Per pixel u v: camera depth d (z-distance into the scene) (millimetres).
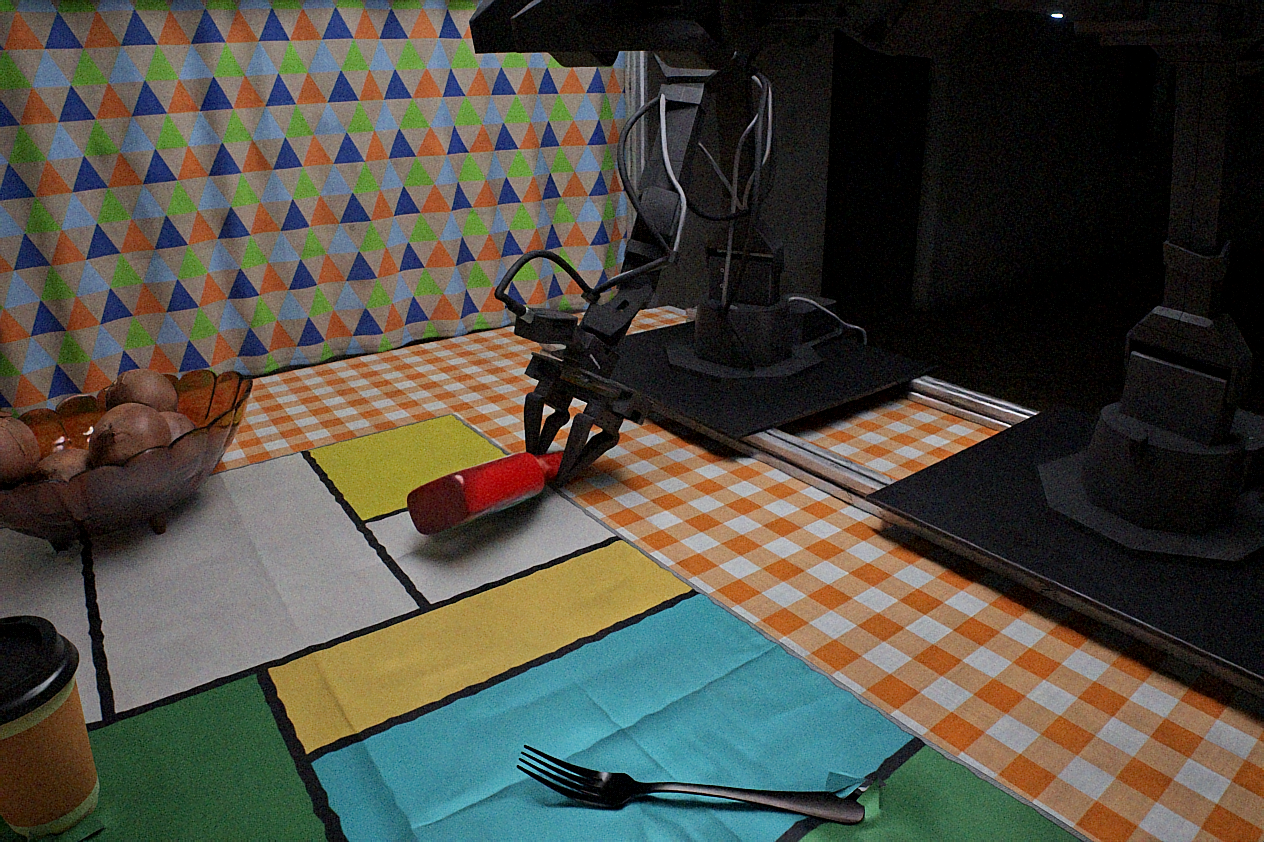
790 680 541
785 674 547
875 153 4164
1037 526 658
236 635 584
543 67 1313
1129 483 636
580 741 490
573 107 1362
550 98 1340
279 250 1145
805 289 3941
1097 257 6051
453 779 459
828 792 442
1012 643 569
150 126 979
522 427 971
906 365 1064
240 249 1102
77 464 658
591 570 676
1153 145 6316
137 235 1020
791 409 919
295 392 1096
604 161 1422
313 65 1092
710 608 623
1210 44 501
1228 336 582
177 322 1074
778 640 583
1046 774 449
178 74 991
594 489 817
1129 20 444
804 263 3882
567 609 623
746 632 593
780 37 287
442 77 1198
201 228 1071
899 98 4161
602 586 653
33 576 650
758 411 914
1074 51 4975
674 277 3402
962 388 996
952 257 4692
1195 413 615
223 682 533
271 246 1141
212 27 990
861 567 674
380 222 1213
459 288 1321
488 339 1323
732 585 654
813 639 584
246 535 724
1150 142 6329
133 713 498
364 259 1210
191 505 780
